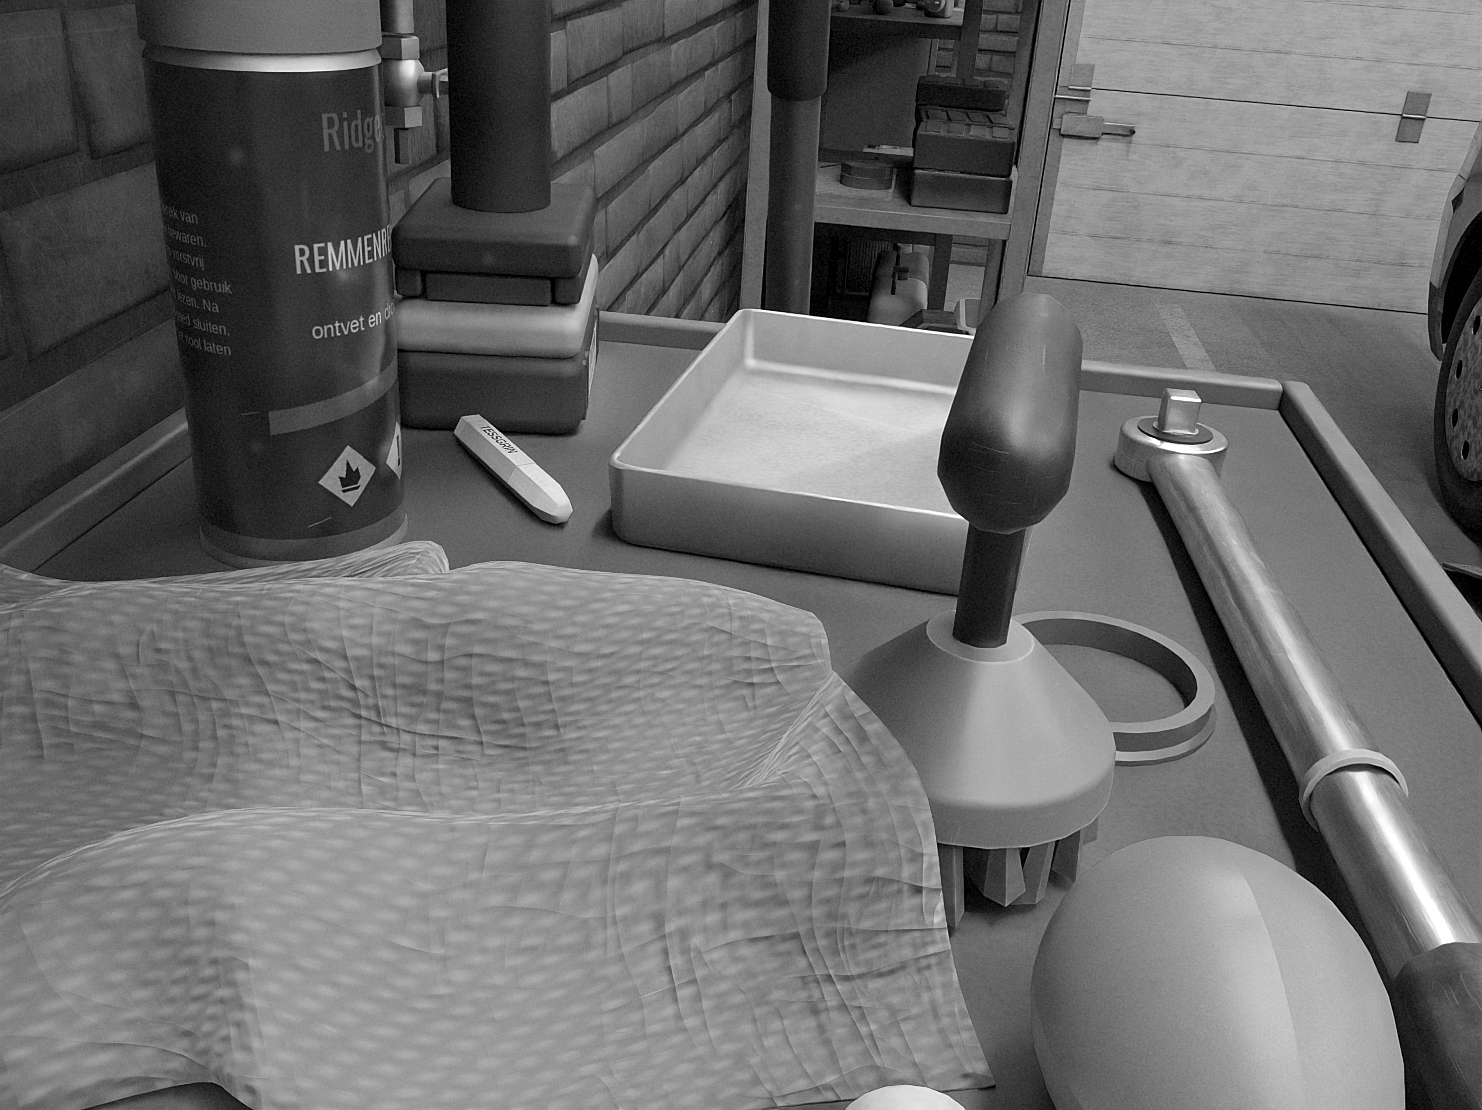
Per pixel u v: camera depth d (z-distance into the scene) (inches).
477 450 19.79
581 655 13.22
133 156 21.40
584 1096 9.74
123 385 21.59
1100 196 173.84
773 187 35.37
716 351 22.40
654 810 10.93
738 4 83.64
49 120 19.03
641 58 57.75
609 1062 10.02
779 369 24.35
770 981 10.66
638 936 10.70
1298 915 8.59
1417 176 167.64
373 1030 9.69
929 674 11.61
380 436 16.68
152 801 12.37
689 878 10.84
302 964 9.60
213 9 13.78
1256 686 14.73
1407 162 167.10
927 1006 10.67
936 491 19.87
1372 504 19.78
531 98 20.50
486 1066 9.85
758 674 14.28
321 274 15.24
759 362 24.44
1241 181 170.72
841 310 141.79
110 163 20.81
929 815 11.11
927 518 16.69
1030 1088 10.12
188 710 12.73
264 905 9.73
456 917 10.45
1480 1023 9.40
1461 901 10.93
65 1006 9.46
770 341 24.29
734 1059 10.14
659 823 10.90
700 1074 10.00
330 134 14.71
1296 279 174.96
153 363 22.38
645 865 10.83
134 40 20.79
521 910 10.62
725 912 10.80
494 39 19.89
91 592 12.59
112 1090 9.42
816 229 110.68
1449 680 16.11
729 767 13.23
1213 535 17.62
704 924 10.78
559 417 20.95
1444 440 116.43
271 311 15.20
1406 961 10.50
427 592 13.04
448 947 10.31
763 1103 9.80
